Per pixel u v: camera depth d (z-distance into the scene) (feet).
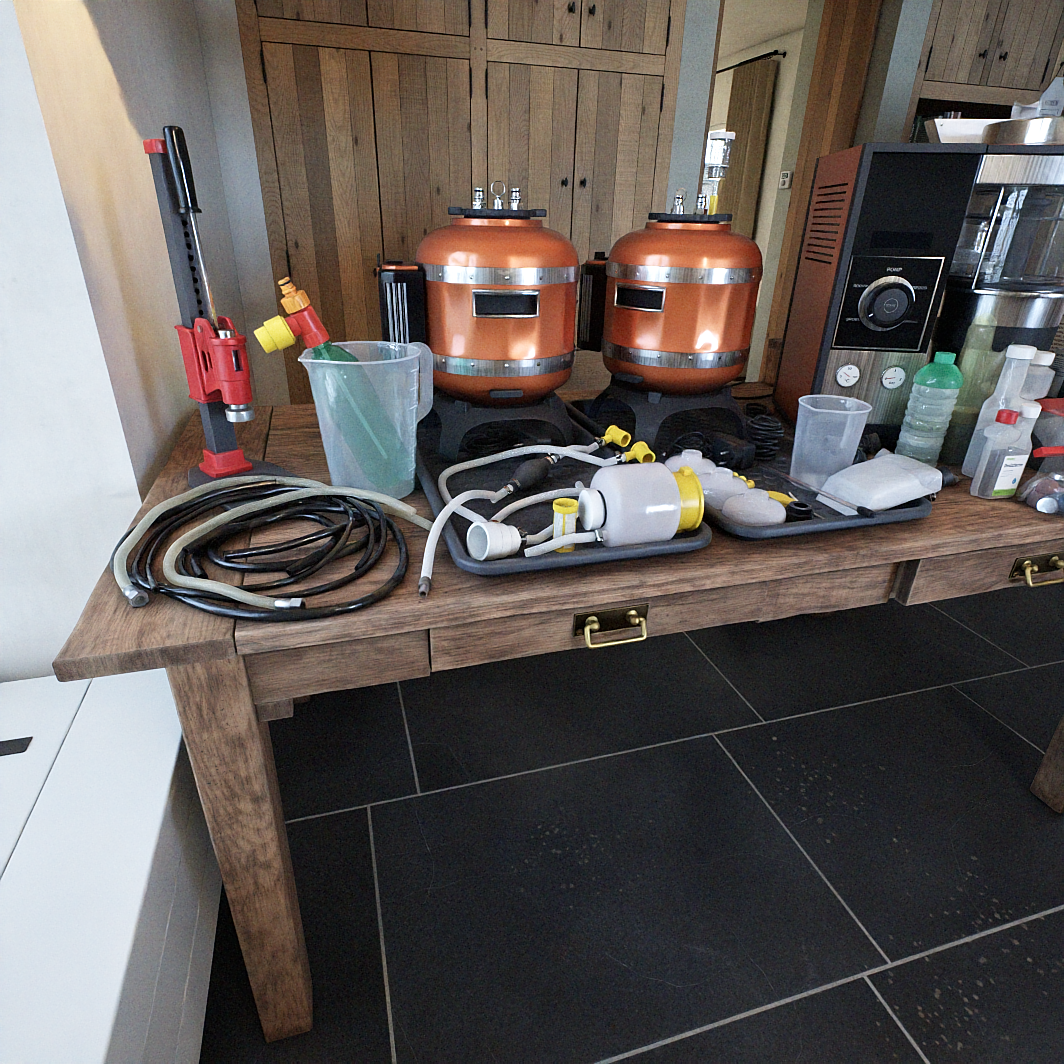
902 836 4.627
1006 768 5.230
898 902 4.177
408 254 9.703
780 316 13.511
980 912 4.128
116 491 3.494
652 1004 3.603
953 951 3.903
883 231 3.773
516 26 8.883
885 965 3.824
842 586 3.184
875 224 3.765
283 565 2.659
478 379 3.662
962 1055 3.415
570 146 9.700
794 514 3.152
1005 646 6.751
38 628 3.685
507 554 2.733
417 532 3.031
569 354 3.839
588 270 4.358
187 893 3.219
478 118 9.215
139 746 3.181
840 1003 3.629
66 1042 2.051
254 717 2.546
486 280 3.417
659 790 4.952
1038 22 10.906
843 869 4.381
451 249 3.432
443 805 4.784
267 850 2.838
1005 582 3.369
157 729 3.287
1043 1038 3.496
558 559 2.626
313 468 3.752
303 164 8.866
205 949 3.425
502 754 5.248
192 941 3.214
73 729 3.275
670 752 5.307
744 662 6.411
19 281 2.996
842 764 5.230
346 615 2.394
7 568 3.504
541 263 3.454
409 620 2.433
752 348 14.619
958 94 11.044
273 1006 3.279
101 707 3.422
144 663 2.207
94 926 2.382
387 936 3.910
